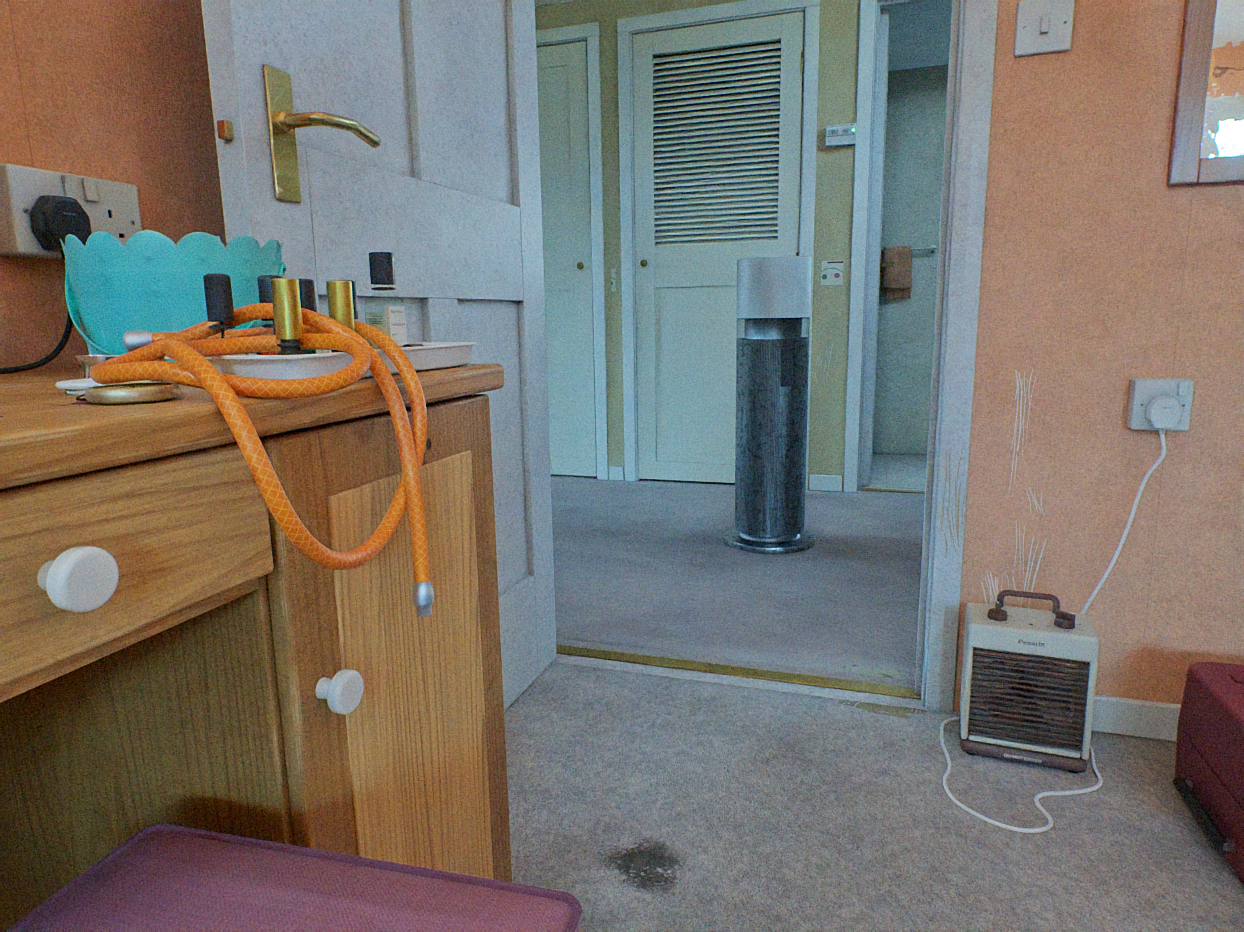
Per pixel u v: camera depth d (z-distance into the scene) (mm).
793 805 1294
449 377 719
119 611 428
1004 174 1397
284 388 505
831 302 3425
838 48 3241
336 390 534
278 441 536
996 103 1381
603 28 3523
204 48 1032
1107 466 1427
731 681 1734
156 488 446
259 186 925
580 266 3721
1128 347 1384
